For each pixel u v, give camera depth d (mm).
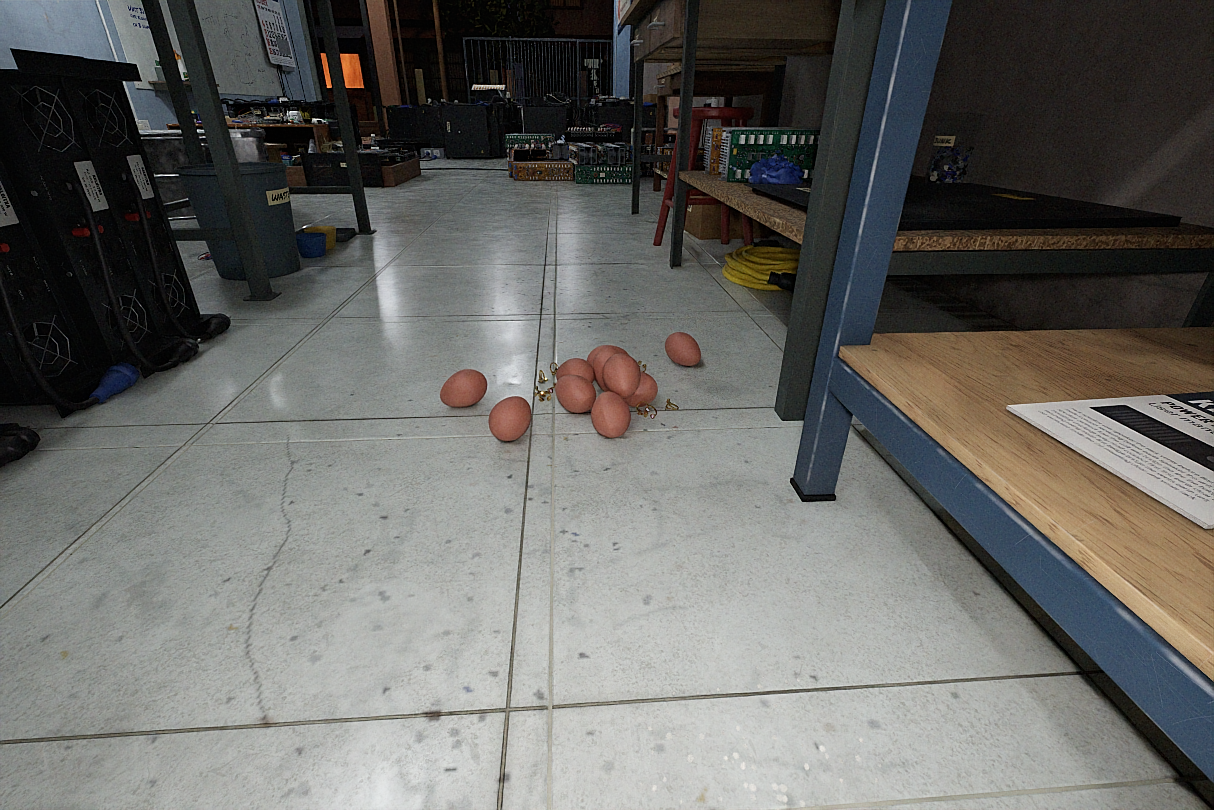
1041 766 417
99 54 3872
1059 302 1175
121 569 589
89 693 463
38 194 860
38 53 815
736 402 939
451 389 884
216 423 864
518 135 5472
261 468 756
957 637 519
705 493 713
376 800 393
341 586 570
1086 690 472
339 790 399
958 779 408
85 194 893
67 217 903
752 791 400
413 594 561
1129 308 1030
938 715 452
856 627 528
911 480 742
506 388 980
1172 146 950
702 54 1964
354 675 480
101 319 964
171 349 1074
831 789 401
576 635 518
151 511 674
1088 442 418
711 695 466
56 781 403
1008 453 413
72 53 3656
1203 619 278
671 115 5267
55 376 910
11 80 817
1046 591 345
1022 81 1253
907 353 585
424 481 732
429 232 2239
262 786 401
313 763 415
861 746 429
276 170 1528
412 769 412
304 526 651
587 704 458
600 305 1406
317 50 7261
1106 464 392
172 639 511
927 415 465
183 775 407
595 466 766
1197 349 601
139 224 1078
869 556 614
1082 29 1107
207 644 507
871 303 584
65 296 932
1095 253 796
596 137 4187
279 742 429
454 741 430
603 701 460
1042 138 1205
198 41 1186
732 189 1236
